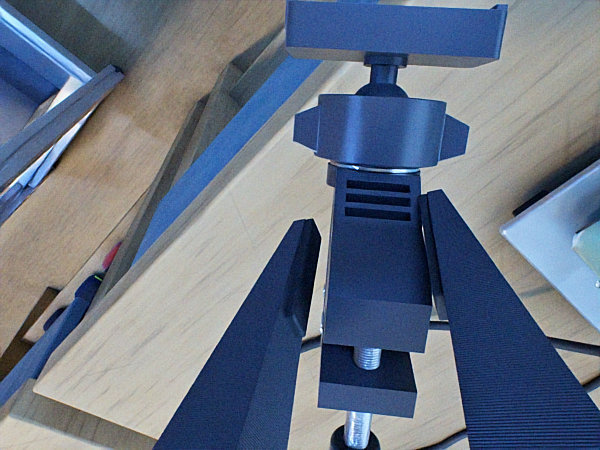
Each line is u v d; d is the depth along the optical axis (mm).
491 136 204
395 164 98
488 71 186
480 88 190
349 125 98
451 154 106
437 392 326
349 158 100
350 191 99
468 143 205
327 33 97
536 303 272
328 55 109
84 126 1102
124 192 1220
